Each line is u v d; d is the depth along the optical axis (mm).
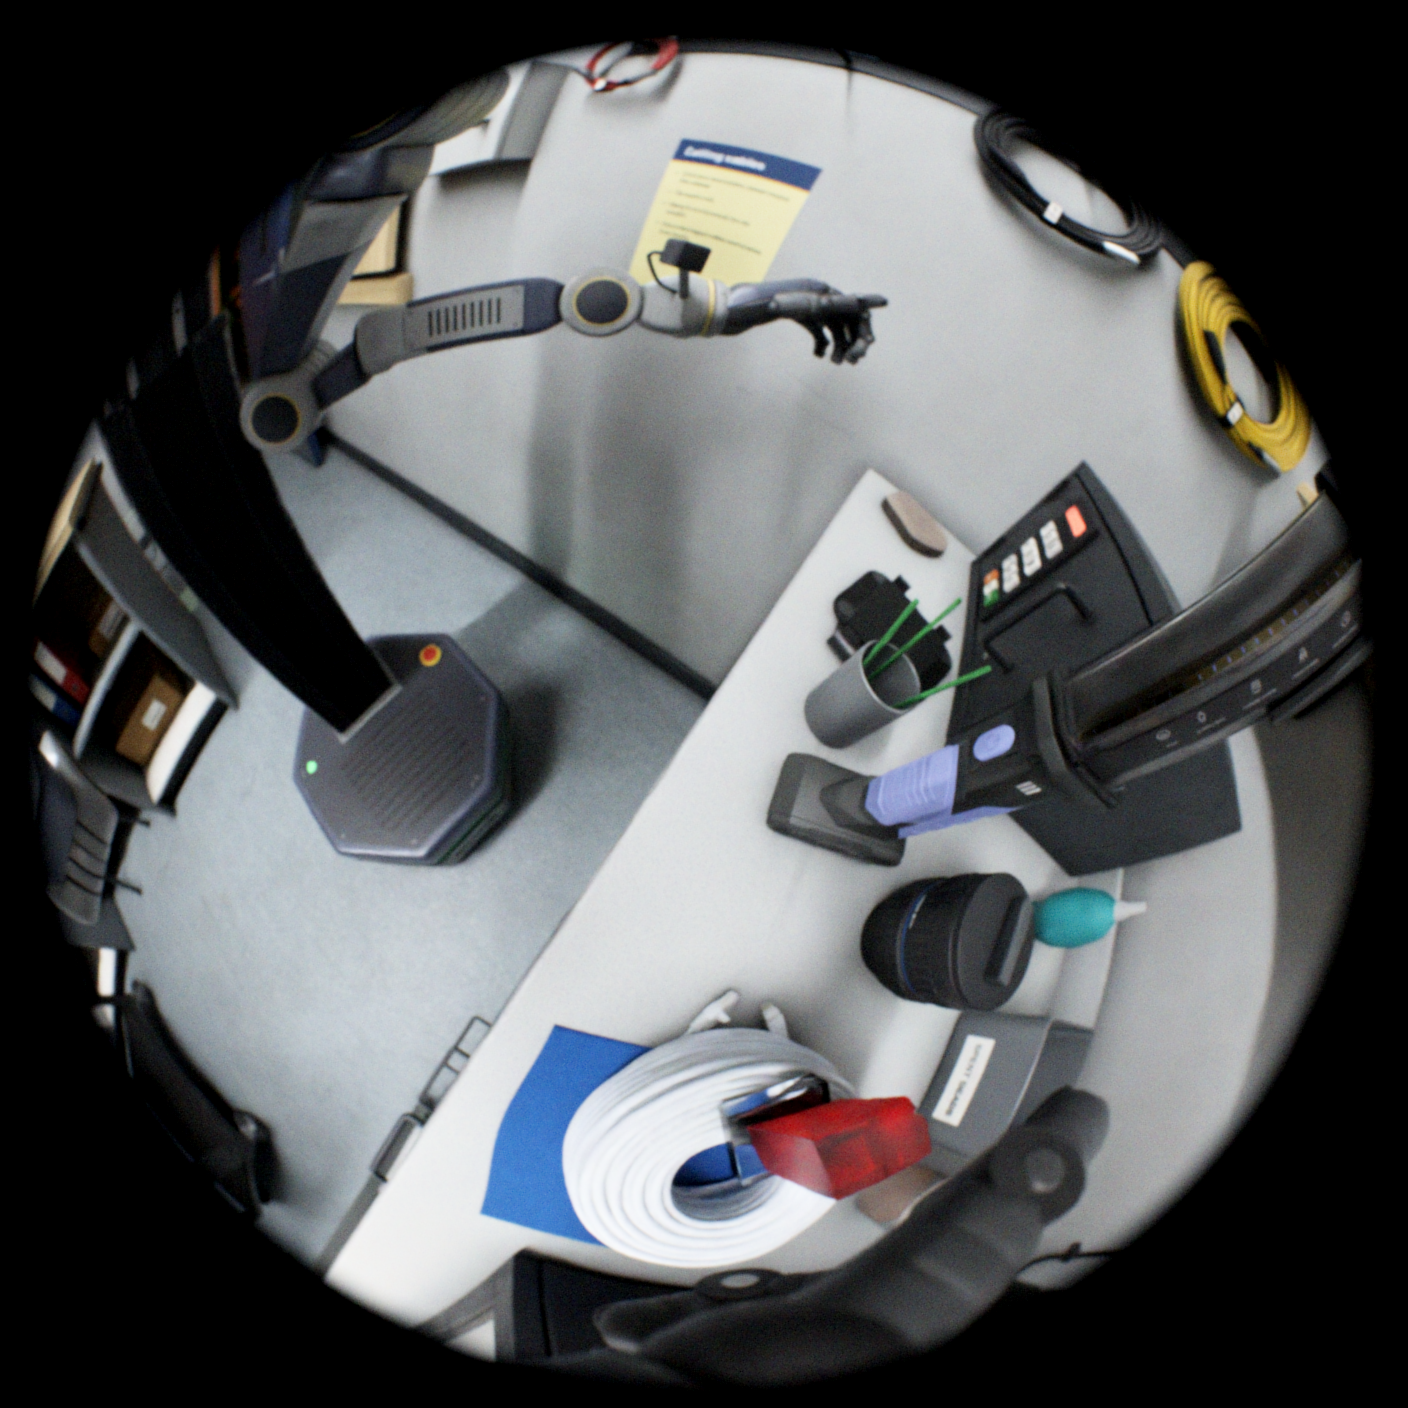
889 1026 226
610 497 804
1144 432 216
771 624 320
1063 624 245
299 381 146
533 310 198
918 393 384
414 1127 445
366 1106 494
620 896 217
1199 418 133
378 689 673
